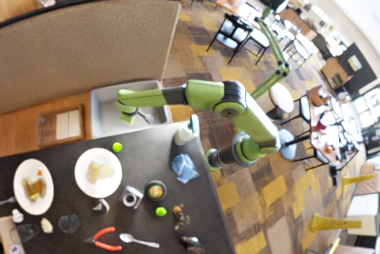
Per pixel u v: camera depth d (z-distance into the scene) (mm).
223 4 1786
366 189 2023
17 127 680
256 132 391
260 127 360
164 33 747
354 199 2150
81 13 447
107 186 566
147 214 581
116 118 1001
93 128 802
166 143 745
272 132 402
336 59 3655
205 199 687
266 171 1726
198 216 642
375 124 3723
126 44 725
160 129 764
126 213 555
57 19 402
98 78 892
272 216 1495
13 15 686
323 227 1377
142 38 728
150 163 682
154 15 619
